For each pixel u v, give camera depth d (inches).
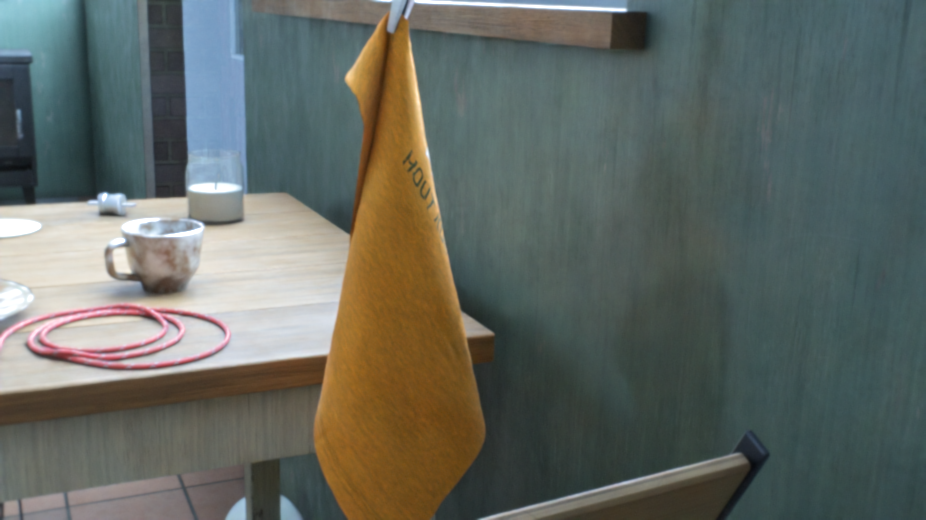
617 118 34.44
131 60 145.51
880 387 24.94
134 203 57.12
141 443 36.22
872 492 25.43
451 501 50.27
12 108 194.11
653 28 32.21
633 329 34.54
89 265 46.63
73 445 35.22
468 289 46.50
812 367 26.99
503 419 44.23
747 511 29.86
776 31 27.25
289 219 57.38
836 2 25.26
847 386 25.92
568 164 37.59
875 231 24.70
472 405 34.06
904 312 24.10
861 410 25.55
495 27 39.23
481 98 43.77
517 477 43.43
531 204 40.42
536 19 36.30
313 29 65.02
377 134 31.60
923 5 22.95
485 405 45.80
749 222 28.81
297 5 63.28
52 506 85.01
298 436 38.73
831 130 25.74
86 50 204.05
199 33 140.46
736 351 29.75
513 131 41.33
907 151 23.66
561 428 39.61
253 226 55.39
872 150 24.59
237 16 132.70
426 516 33.92
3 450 34.28
